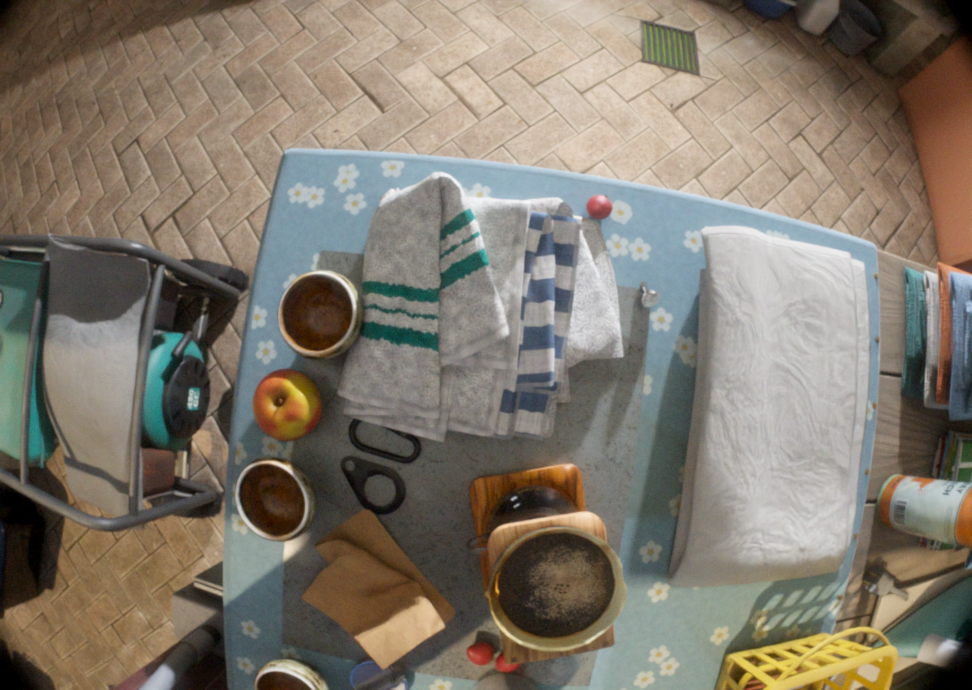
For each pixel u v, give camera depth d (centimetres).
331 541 41.0
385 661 35.8
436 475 44.4
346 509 44.1
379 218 43.5
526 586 27.8
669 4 147.9
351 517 43.8
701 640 41.9
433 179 39.5
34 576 119.9
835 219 137.4
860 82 144.9
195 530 127.4
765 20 148.4
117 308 82.4
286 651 42.2
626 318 46.0
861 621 42.0
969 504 28.6
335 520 44.0
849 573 42.3
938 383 39.0
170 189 140.8
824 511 41.6
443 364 41.0
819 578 42.2
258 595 43.0
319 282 43.4
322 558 43.5
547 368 41.9
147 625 122.9
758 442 41.9
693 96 143.0
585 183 47.7
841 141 141.0
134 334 83.9
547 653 28.2
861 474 43.6
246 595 43.0
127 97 146.6
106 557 126.1
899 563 42.7
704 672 41.3
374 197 47.8
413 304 40.6
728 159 139.6
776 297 44.5
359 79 144.0
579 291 44.1
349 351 44.4
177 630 51.5
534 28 146.0
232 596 43.0
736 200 138.0
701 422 41.9
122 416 80.6
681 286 46.4
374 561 41.3
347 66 144.9
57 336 76.5
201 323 123.1
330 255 47.0
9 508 112.1
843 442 42.8
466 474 44.4
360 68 145.3
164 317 94.3
